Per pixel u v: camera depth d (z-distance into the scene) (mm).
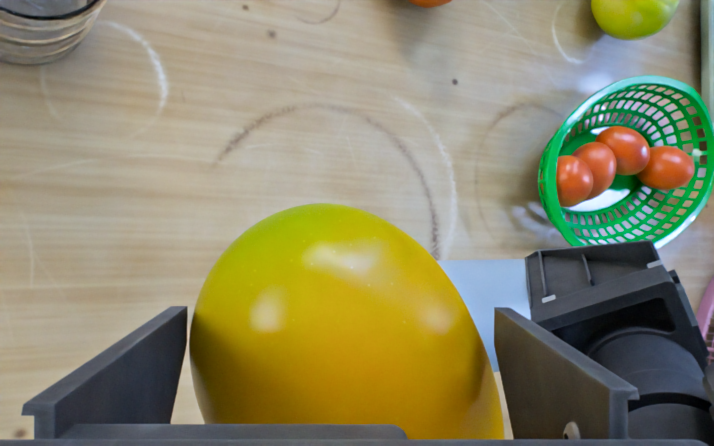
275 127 445
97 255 383
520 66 570
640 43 661
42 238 368
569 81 603
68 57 376
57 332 371
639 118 644
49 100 371
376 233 155
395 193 497
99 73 385
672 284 301
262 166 440
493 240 551
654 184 627
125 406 120
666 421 251
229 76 428
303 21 457
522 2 572
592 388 105
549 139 588
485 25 549
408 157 504
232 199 428
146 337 133
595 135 620
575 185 526
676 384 268
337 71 472
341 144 473
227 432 94
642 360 292
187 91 413
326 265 145
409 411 146
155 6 403
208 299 157
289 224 155
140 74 398
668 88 613
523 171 570
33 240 365
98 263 383
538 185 553
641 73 661
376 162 489
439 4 486
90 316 381
